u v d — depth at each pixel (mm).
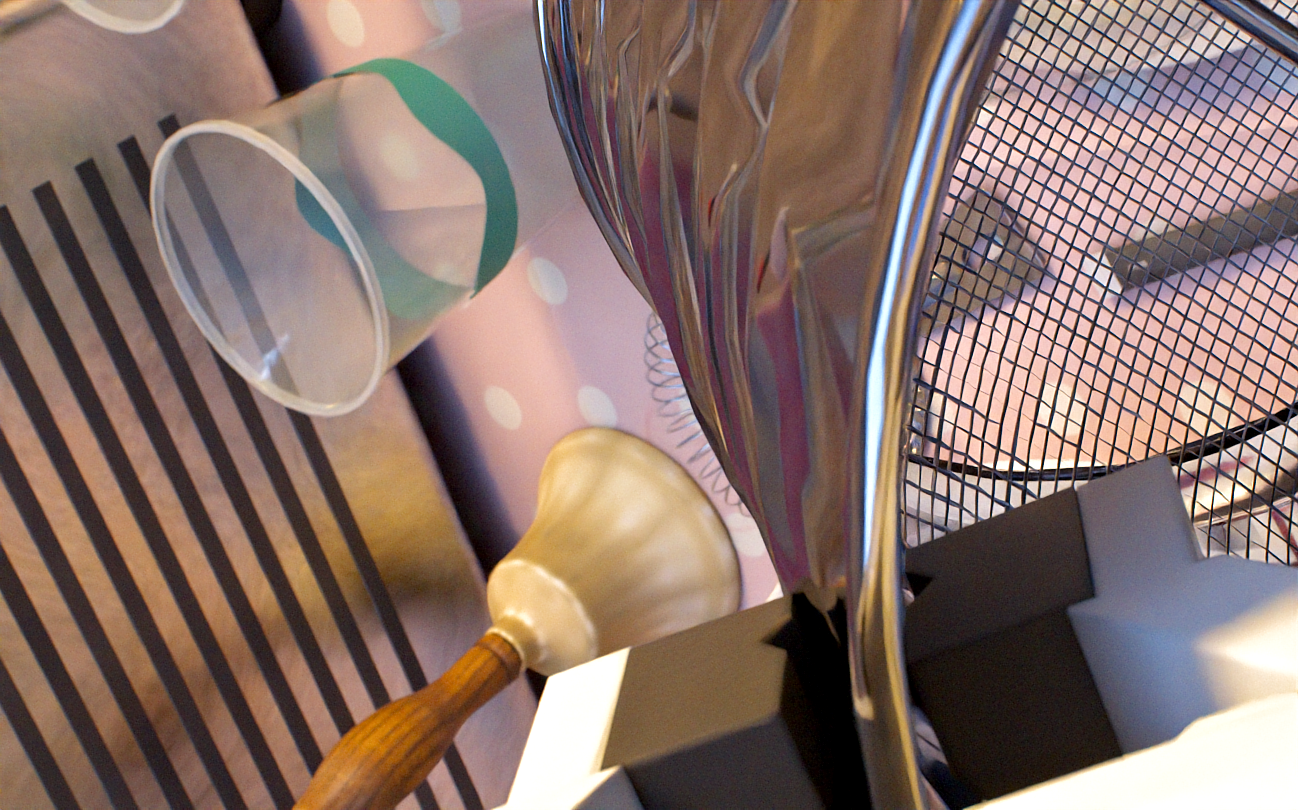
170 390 697
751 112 121
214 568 711
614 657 124
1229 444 241
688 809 112
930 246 89
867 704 94
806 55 111
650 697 117
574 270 716
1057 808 73
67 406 671
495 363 765
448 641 783
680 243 146
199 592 708
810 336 107
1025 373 627
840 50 107
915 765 95
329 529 744
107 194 678
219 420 711
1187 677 99
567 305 727
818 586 112
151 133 689
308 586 739
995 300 620
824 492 105
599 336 726
